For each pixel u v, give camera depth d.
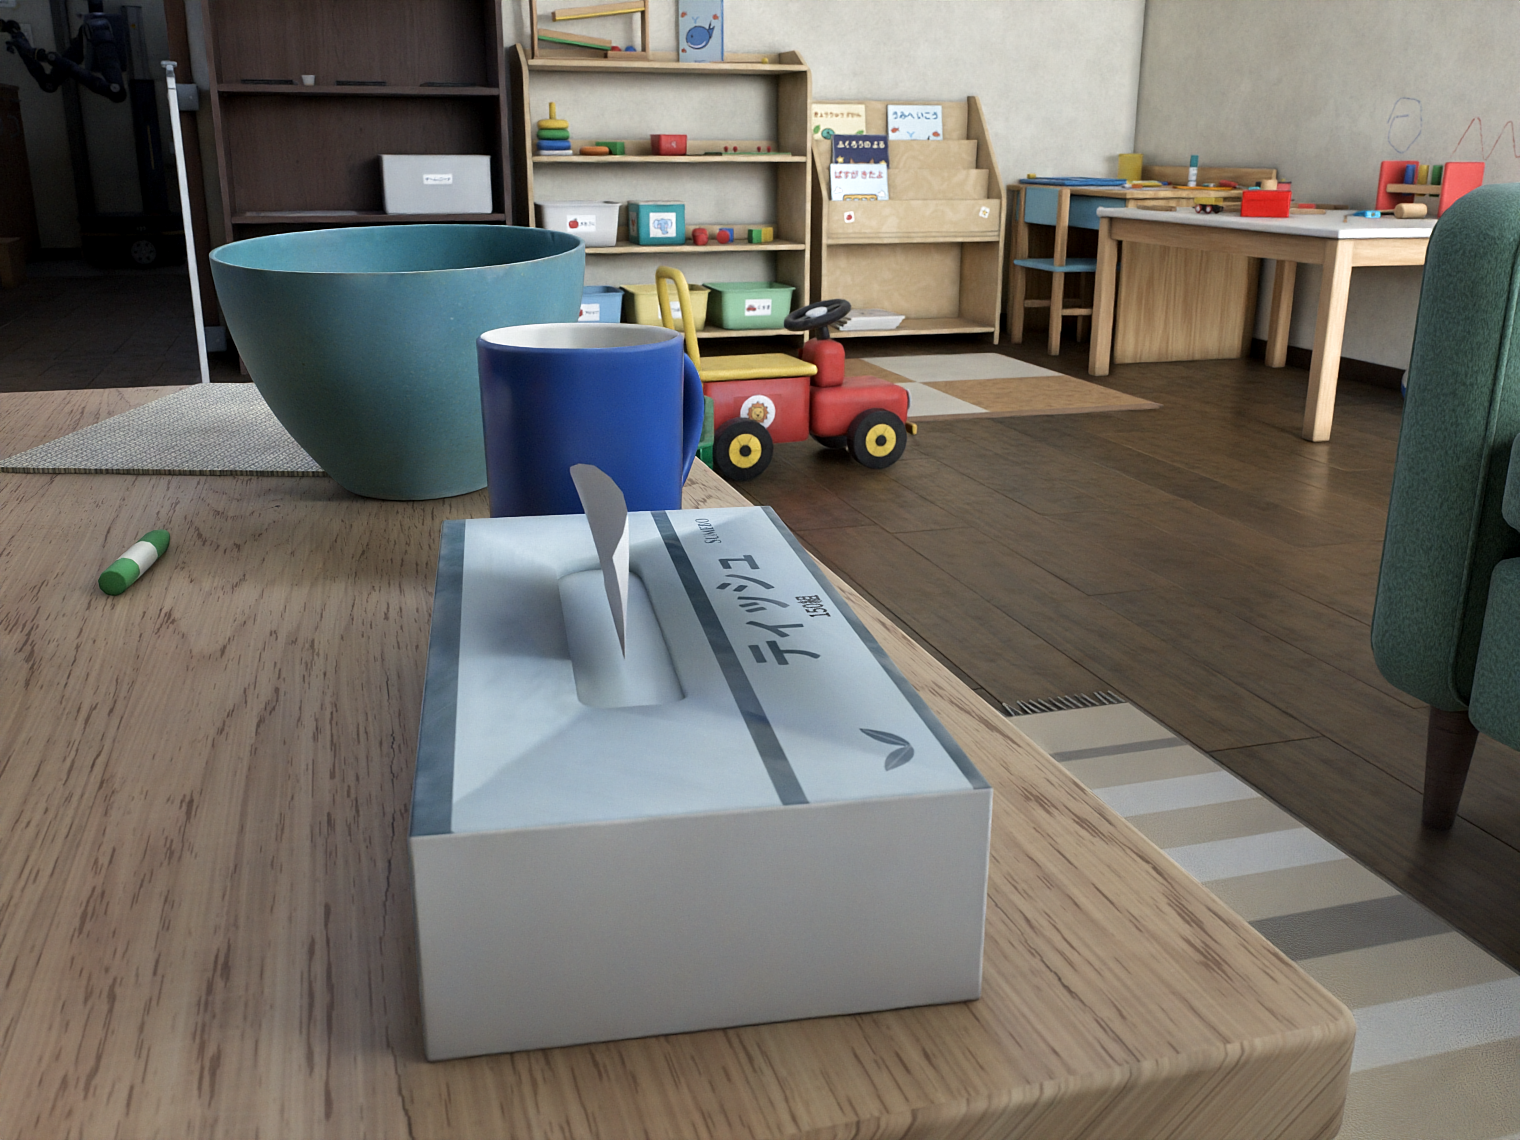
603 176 4.302
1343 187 3.817
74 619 0.520
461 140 4.130
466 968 0.266
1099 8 4.611
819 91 4.421
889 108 4.473
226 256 0.688
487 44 4.036
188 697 0.448
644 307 4.187
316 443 0.667
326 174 4.050
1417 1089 0.951
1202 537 2.306
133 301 5.616
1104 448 2.976
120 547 0.613
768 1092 0.263
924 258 4.669
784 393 2.695
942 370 3.940
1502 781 1.425
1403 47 3.565
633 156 4.019
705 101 4.326
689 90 4.303
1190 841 1.288
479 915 0.263
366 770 0.396
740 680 0.330
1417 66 3.525
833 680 0.330
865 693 0.323
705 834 0.267
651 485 0.525
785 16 4.322
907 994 0.287
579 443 0.507
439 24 4.021
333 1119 0.255
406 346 0.621
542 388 0.502
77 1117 0.255
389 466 0.667
